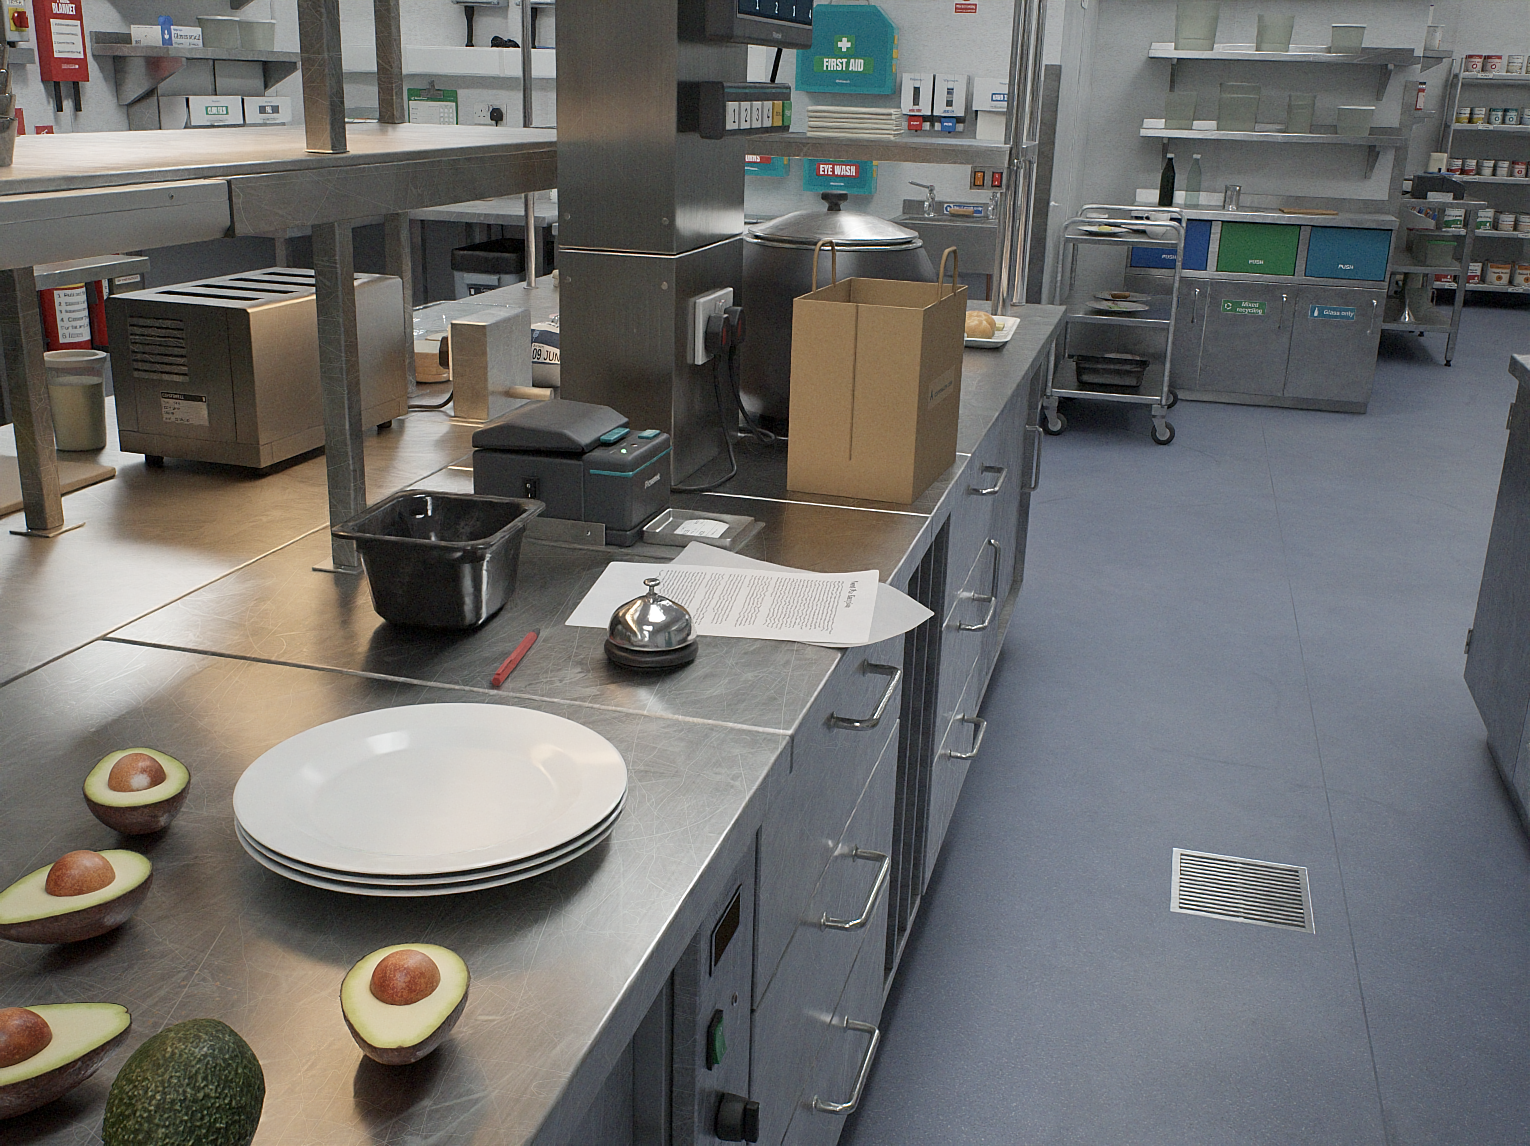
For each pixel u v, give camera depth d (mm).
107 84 5162
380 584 1437
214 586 1563
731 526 1805
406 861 963
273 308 1944
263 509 1839
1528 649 2941
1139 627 4217
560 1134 808
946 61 5753
